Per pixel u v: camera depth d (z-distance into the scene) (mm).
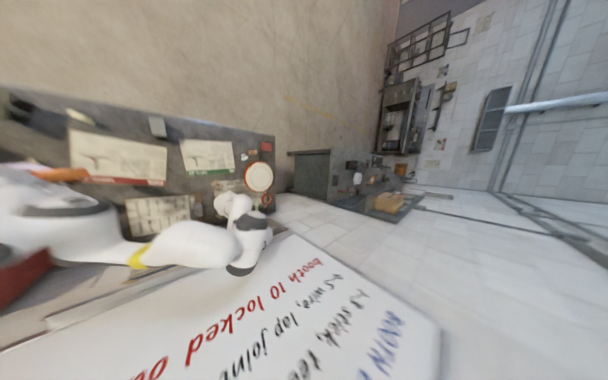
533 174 2672
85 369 303
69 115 545
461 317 448
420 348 358
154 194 746
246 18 1496
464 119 3224
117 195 662
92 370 302
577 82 2292
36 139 511
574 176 2397
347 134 3246
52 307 434
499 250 832
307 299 477
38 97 500
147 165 708
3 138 474
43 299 458
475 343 382
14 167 469
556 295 542
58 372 297
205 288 505
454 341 385
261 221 442
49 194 329
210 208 940
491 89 2909
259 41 1623
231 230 405
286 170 2235
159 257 319
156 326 385
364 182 2265
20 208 262
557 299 525
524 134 2692
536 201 2274
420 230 1063
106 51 975
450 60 3278
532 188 2696
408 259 722
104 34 959
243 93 1609
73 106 548
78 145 569
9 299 416
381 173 2189
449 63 3294
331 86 2584
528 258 768
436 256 754
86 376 293
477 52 2984
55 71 870
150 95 1145
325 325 402
